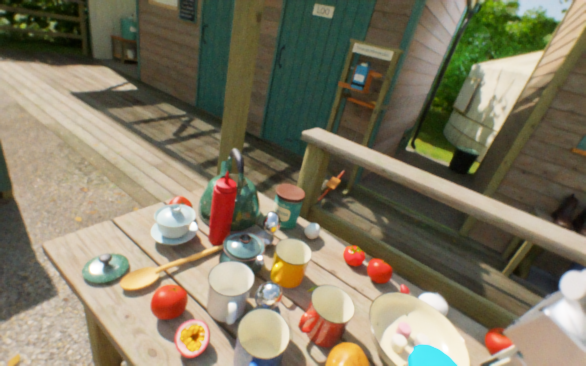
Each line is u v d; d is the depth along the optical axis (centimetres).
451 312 70.5
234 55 101.5
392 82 258.2
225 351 50.1
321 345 54.4
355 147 100.0
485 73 539.5
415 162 426.1
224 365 48.0
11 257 138.6
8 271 131.9
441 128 742.7
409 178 85.2
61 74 420.8
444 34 350.7
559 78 195.4
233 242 64.9
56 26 595.7
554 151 208.8
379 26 253.5
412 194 316.7
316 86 304.3
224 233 71.3
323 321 51.8
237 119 110.7
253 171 279.2
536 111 206.6
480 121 524.0
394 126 342.8
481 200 81.7
